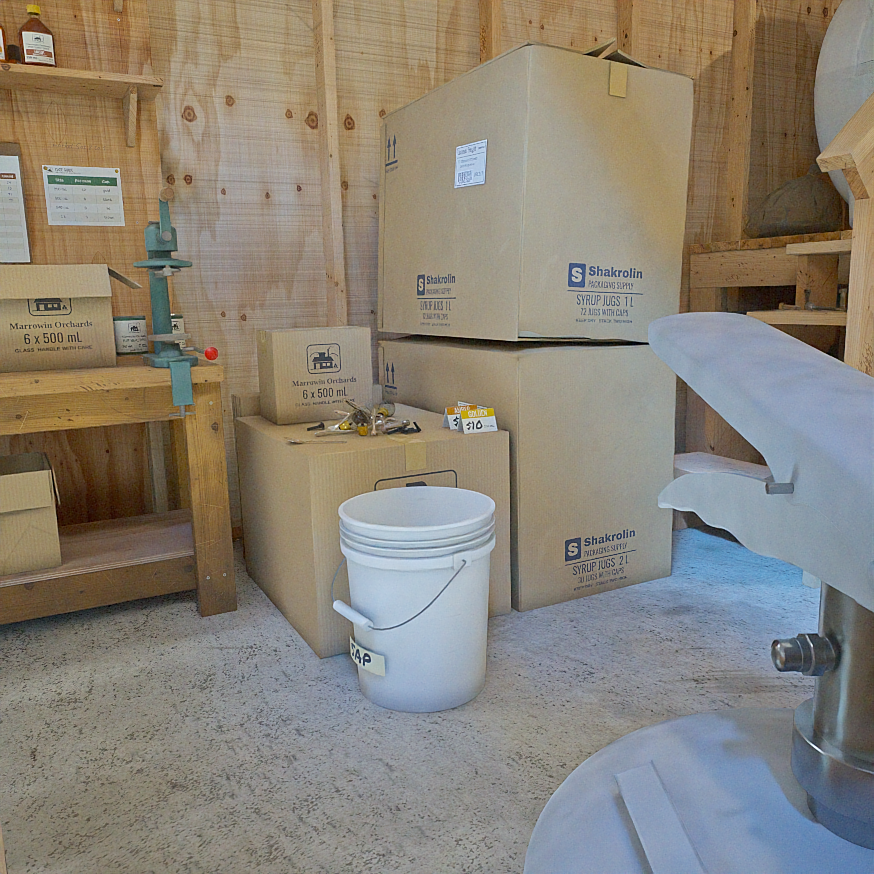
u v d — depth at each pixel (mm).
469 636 1488
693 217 3417
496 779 1273
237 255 2558
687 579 2122
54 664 1724
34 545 1874
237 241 2551
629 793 234
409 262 2291
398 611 1439
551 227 1812
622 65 1833
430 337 2348
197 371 1834
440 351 2155
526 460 1874
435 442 1764
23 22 2114
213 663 1708
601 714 1459
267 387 2088
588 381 1923
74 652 1781
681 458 2520
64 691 1602
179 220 2461
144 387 1851
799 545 219
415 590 1425
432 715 1472
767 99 3514
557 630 1826
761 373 254
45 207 2201
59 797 1258
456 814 1190
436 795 1237
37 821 1201
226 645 1795
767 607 1923
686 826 226
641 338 1984
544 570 1947
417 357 2285
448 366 2122
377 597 1451
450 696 1488
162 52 2370
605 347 1945
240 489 2223
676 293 2014
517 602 1937
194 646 1794
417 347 2279
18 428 1742
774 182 3608
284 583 1907
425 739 1393
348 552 1472
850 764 203
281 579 1928
